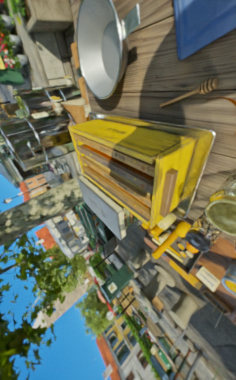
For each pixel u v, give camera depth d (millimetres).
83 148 626
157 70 374
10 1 1418
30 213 2056
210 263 665
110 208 868
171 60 338
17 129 721
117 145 390
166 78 366
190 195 474
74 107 787
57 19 1518
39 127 767
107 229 4694
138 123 507
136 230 3063
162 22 318
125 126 528
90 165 644
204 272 702
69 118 853
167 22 311
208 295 787
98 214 1179
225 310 731
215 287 662
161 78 376
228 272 515
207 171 394
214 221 287
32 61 1975
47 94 1334
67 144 881
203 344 3076
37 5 1380
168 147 340
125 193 531
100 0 356
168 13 302
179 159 358
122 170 443
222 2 233
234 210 245
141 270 4137
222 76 282
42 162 873
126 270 4535
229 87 281
